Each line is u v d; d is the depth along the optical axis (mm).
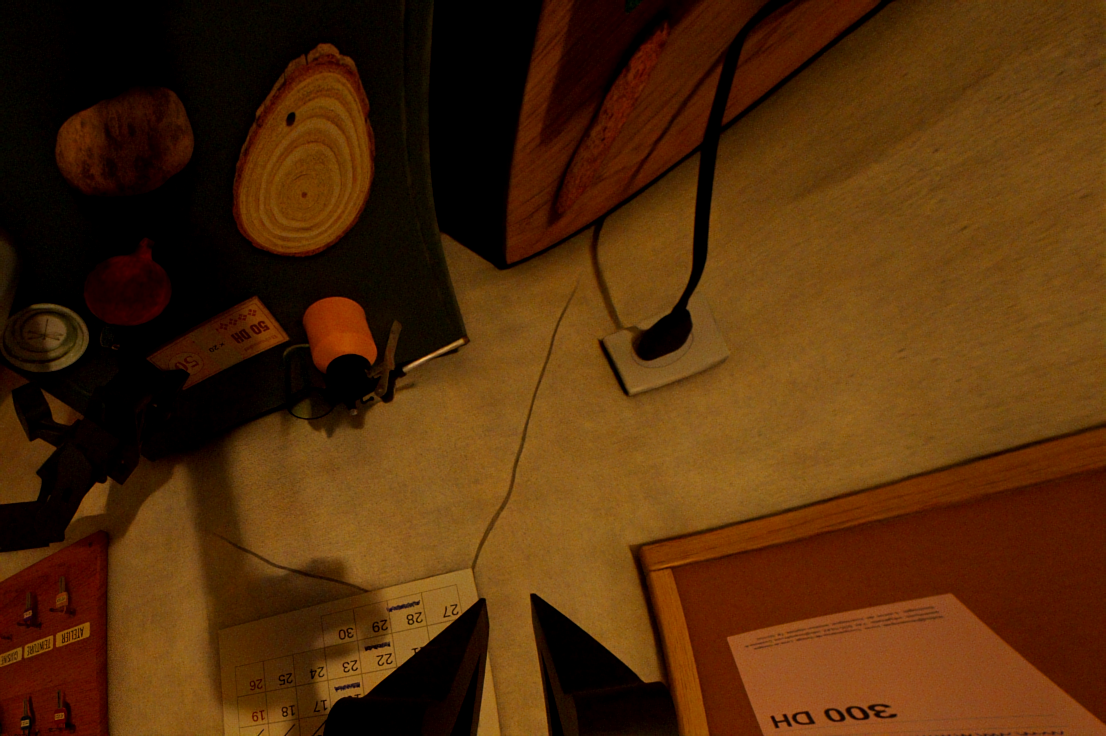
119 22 228
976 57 339
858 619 290
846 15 358
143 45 234
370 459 558
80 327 413
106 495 783
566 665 96
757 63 363
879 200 342
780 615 310
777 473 332
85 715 693
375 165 286
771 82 374
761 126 386
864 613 290
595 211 420
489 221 506
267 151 269
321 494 585
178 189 295
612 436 411
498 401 484
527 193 401
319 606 555
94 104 249
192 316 438
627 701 70
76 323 409
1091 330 290
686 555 346
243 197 299
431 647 124
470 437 499
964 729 267
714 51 352
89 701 693
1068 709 258
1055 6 328
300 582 582
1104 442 266
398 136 272
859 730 282
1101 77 312
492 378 489
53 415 930
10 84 243
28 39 232
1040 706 261
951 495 281
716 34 346
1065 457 270
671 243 400
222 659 609
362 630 526
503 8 401
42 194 286
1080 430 283
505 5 397
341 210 311
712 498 354
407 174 292
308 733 540
